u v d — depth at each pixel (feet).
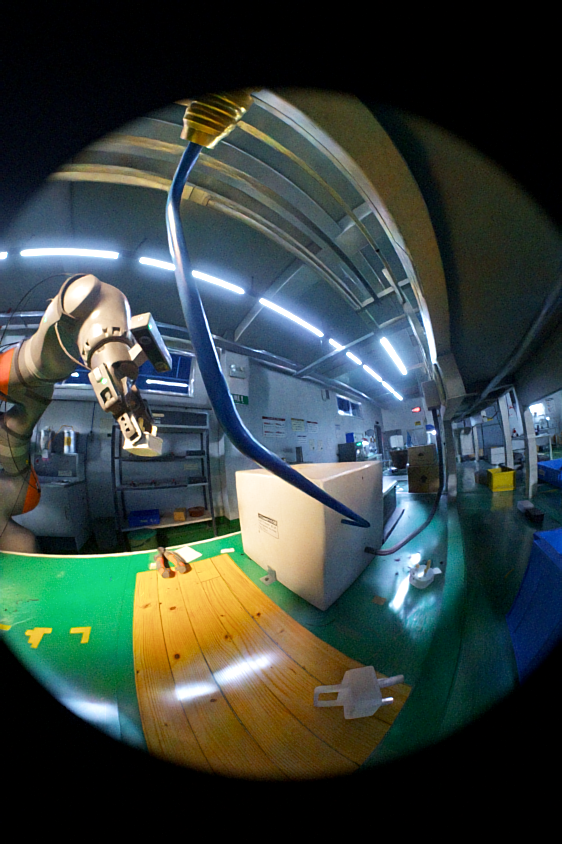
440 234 0.192
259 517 1.143
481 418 2.547
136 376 0.691
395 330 6.670
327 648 0.392
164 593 0.693
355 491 0.924
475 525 0.905
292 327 9.328
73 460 3.619
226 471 7.807
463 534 0.885
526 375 0.669
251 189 1.700
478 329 0.556
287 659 0.355
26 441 0.543
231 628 0.527
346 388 15.970
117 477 5.213
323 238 1.329
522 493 0.845
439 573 0.631
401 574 0.776
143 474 5.900
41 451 2.636
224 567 1.114
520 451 6.221
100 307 0.449
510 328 0.406
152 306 5.781
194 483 6.351
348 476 0.888
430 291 0.367
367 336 7.534
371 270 4.371
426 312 0.500
